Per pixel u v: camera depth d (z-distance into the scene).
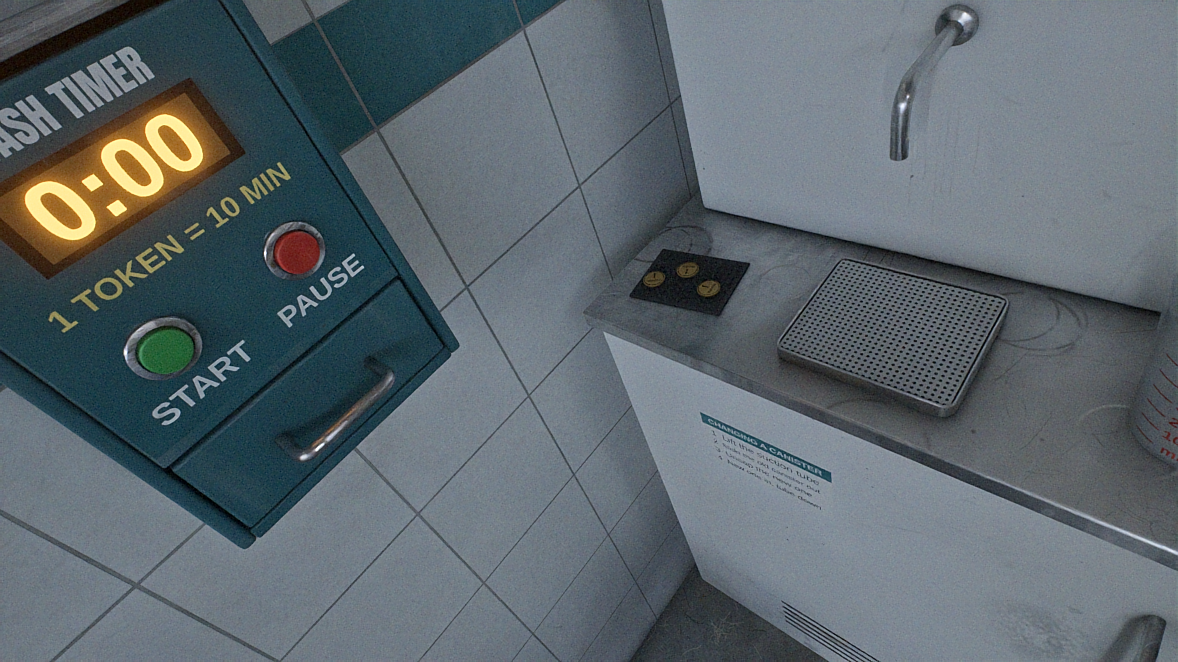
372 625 0.764
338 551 0.693
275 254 0.404
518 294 0.780
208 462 0.416
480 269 0.723
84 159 0.323
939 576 0.693
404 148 0.608
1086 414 0.528
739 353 0.673
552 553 1.006
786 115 0.677
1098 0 0.449
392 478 0.719
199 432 0.408
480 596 0.903
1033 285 0.633
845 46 0.586
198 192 0.367
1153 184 0.505
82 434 0.360
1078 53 0.477
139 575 0.543
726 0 0.630
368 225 0.454
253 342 0.416
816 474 0.710
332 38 0.530
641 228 0.925
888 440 0.566
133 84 0.330
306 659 0.704
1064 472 0.501
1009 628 0.674
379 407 0.505
